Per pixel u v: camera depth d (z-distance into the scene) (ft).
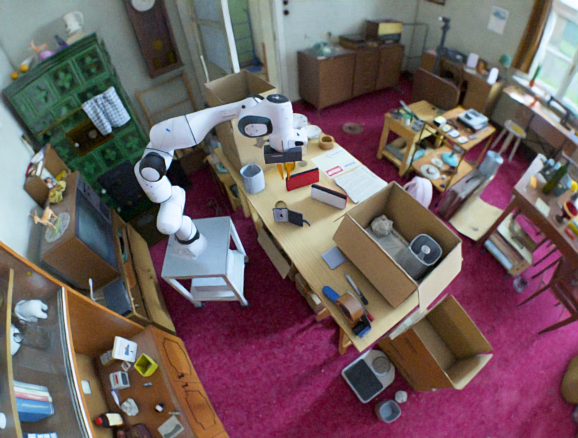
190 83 7.596
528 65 6.176
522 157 8.348
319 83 8.745
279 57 8.616
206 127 2.621
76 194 3.748
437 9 8.509
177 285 4.711
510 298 5.229
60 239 3.087
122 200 7.055
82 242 3.309
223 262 4.359
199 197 8.040
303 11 7.512
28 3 2.858
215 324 5.695
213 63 6.604
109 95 4.615
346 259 3.676
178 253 4.346
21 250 3.065
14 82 3.060
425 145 8.236
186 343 5.449
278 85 9.726
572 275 3.770
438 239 3.127
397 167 8.188
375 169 8.183
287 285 6.148
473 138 5.523
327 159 4.933
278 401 4.642
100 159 5.808
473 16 7.267
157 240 7.192
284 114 2.384
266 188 4.601
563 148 5.815
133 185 7.005
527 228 6.359
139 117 7.423
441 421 3.953
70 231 3.157
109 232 4.649
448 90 6.400
